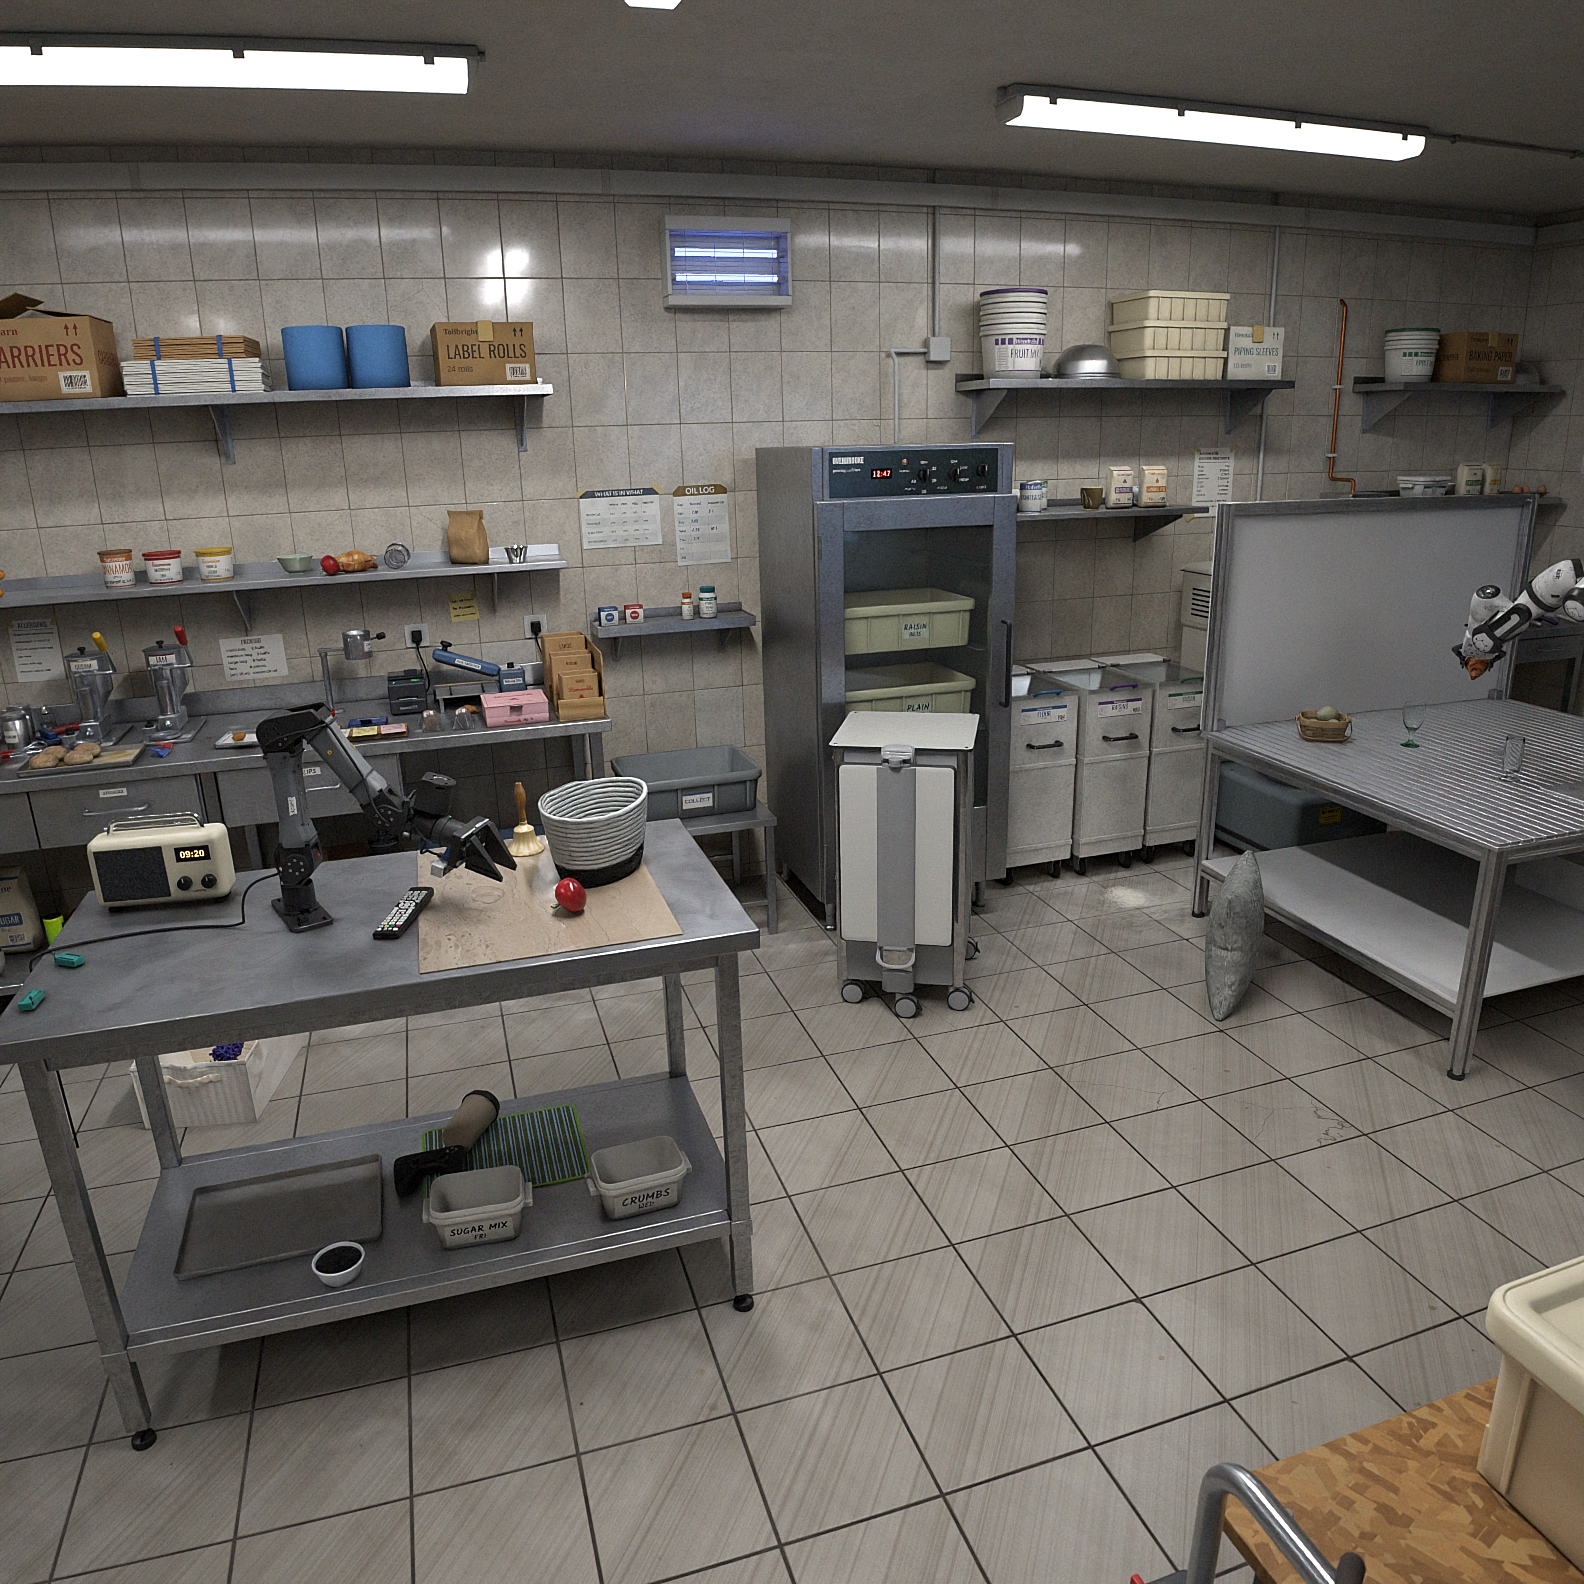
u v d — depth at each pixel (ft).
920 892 11.310
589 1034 11.698
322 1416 7.038
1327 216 15.638
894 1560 6.041
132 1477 6.572
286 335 11.676
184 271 11.786
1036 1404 7.039
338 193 12.033
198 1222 7.667
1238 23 8.828
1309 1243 8.359
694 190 13.021
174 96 9.818
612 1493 6.489
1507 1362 3.610
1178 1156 9.455
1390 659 14.068
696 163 13.073
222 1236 7.527
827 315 14.039
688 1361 7.462
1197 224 15.217
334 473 12.811
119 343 11.782
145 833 7.392
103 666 12.012
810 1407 7.071
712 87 10.377
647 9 7.645
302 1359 7.500
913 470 12.538
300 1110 10.421
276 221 11.925
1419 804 10.662
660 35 8.950
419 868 8.066
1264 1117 9.946
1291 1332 7.521
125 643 12.610
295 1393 7.217
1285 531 13.081
